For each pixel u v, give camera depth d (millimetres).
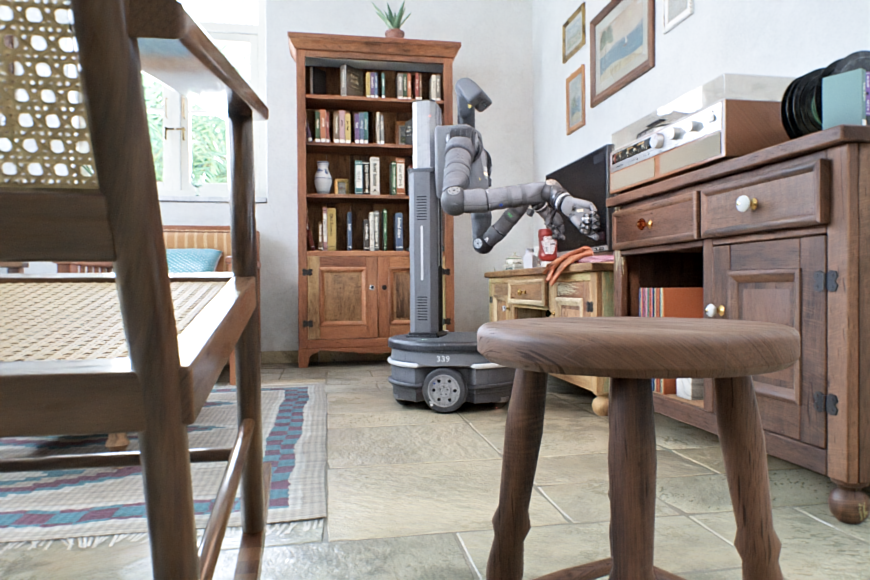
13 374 425
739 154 1500
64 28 357
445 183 2085
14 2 349
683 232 1678
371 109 3900
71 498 1377
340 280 3670
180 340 521
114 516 1264
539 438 649
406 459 1690
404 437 1939
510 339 553
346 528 1210
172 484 456
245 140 825
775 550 586
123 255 400
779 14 1904
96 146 375
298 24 3899
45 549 1115
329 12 3931
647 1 2646
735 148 1498
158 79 519
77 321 622
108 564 1057
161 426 445
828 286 1217
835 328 1204
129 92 366
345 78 3750
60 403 430
